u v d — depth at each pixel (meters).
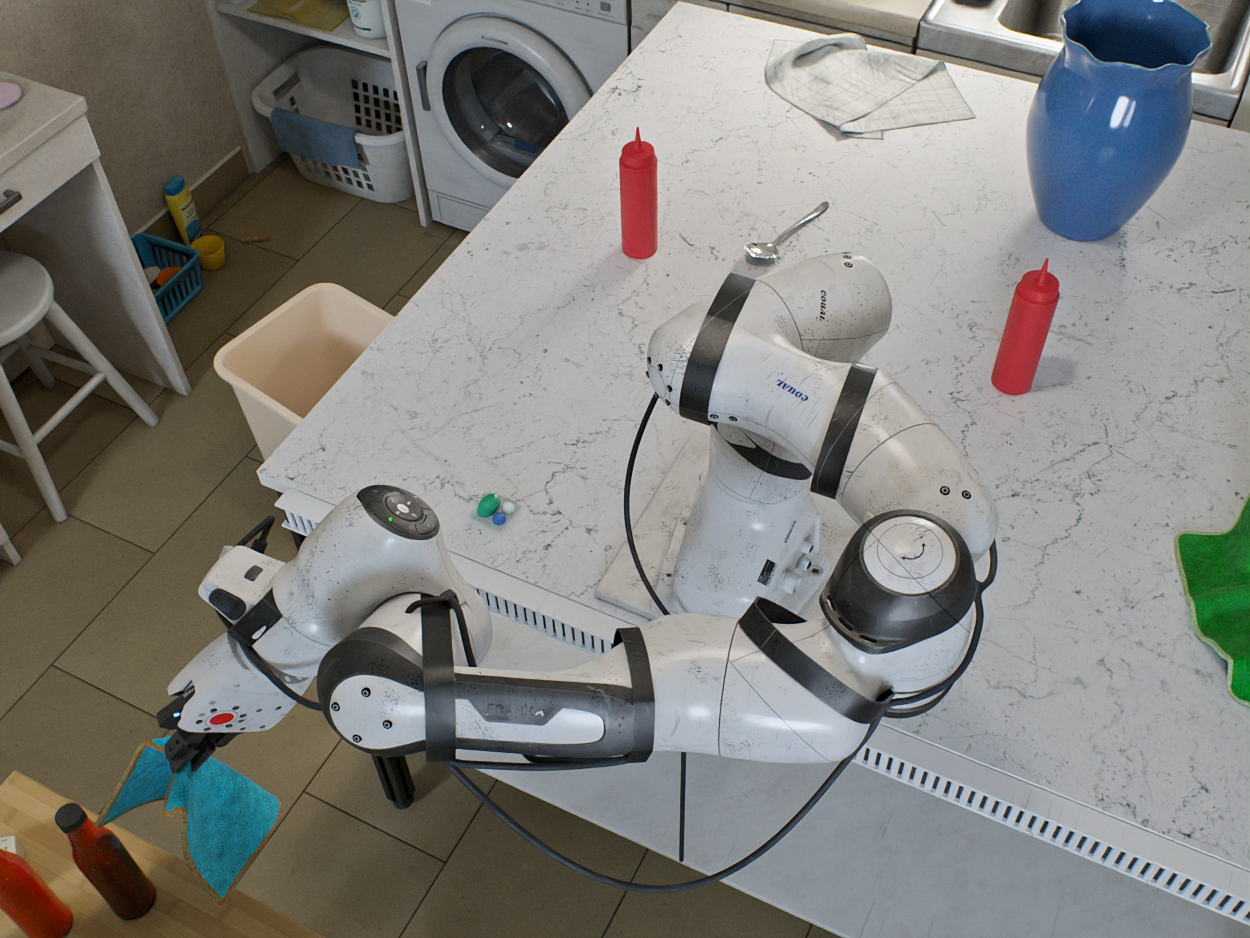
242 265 3.267
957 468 1.055
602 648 1.436
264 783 2.299
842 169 1.971
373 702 0.944
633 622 1.420
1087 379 1.659
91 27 2.870
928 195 1.924
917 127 2.042
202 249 3.273
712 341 1.148
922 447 1.062
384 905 2.145
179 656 2.482
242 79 3.345
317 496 1.552
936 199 1.917
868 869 1.934
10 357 2.972
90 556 2.650
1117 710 1.335
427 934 2.111
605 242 1.863
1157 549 1.474
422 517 1.035
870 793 2.016
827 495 1.118
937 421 1.614
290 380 2.499
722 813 1.998
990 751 1.306
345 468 1.579
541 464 1.578
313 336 2.497
